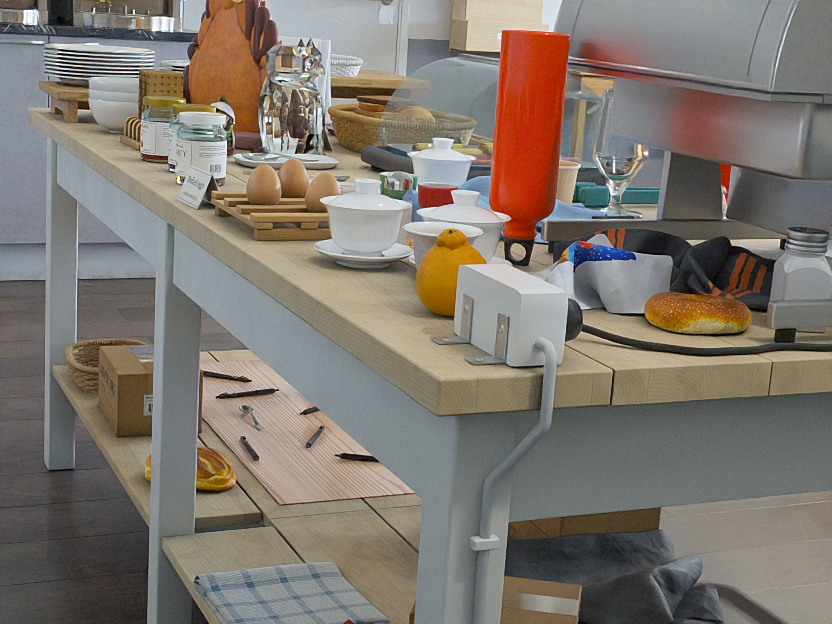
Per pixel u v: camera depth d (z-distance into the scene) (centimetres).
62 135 263.2
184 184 190.9
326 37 575.1
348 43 579.3
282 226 176.1
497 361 117.2
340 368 145.3
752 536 300.4
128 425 261.8
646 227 174.1
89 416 272.8
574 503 125.2
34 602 246.9
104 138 255.2
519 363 116.0
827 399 134.1
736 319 132.4
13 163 480.4
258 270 154.4
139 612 245.7
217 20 257.8
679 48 139.4
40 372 386.3
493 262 154.3
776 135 136.4
